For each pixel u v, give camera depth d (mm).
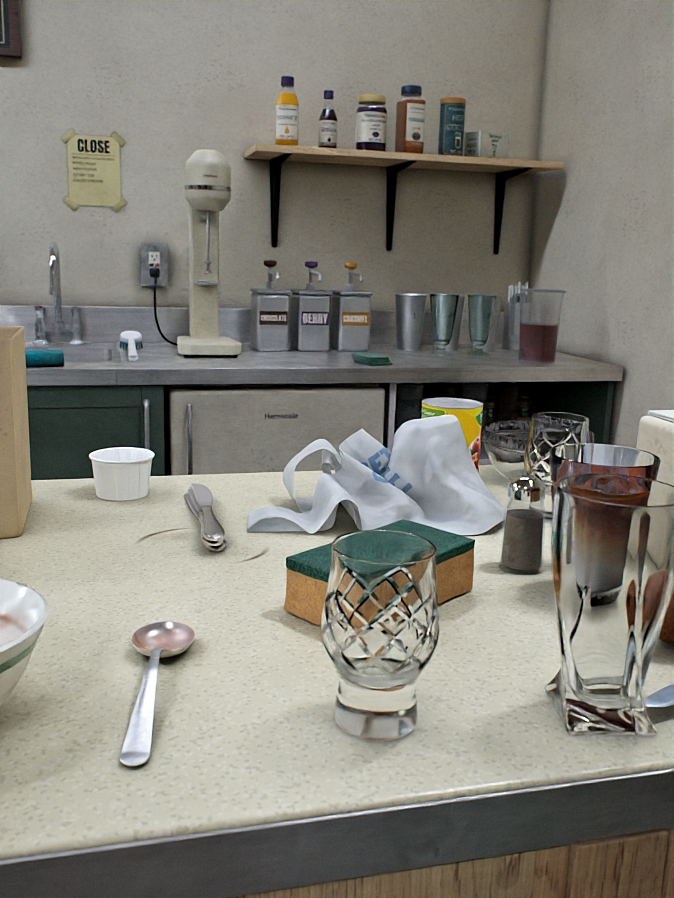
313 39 2695
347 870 455
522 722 535
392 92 2790
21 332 908
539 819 479
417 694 566
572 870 490
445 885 476
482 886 483
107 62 2565
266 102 2700
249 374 2211
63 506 952
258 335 2570
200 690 562
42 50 2515
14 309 2613
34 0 2483
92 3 2522
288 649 624
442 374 2343
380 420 2353
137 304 2733
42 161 2578
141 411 2190
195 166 2305
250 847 437
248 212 2758
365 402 2331
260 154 2593
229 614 682
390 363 2350
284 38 2673
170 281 2743
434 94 2825
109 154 2617
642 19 2365
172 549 826
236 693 560
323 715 536
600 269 2598
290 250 2816
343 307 2614
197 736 509
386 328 2917
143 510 946
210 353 2385
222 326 2779
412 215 2892
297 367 2252
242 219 2758
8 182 2567
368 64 2753
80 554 805
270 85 2692
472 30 2811
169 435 2285
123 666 592
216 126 2679
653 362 2357
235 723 524
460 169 2853
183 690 562
